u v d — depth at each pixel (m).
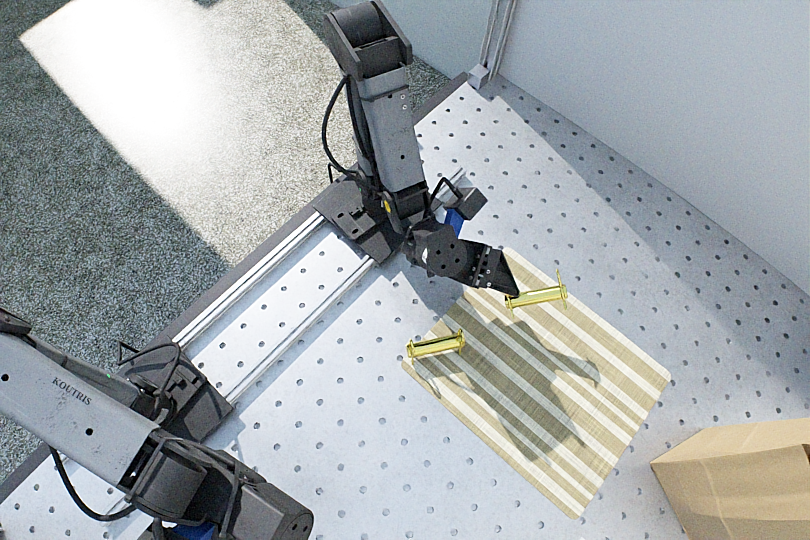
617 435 0.795
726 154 0.849
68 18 2.331
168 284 1.717
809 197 0.775
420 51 2.163
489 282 0.756
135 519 0.726
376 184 0.739
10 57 2.217
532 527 0.737
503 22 0.964
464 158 1.028
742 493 0.566
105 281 1.717
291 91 2.105
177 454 0.427
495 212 0.973
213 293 0.893
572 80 0.993
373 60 0.591
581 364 0.846
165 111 2.052
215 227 1.817
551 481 0.765
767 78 0.697
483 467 0.774
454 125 1.064
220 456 0.474
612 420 0.806
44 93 2.104
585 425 0.802
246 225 1.823
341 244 0.937
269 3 2.357
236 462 0.461
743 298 0.905
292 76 2.143
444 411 0.810
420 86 2.130
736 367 0.847
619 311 0.903
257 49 2.214
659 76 0.842
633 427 0.801
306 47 2.222
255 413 0.802
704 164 0.901
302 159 1.954
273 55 2.198
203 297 0.889
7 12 2.379
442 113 1.078
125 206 1.850
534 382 0.831
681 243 0.953
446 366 0.840
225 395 0.794
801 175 0.761
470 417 0.805
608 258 0.935
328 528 0.732
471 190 0.734
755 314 0.892
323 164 1.945
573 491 0.758
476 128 1.062
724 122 0.809
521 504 0.751
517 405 0.815
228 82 2.125
